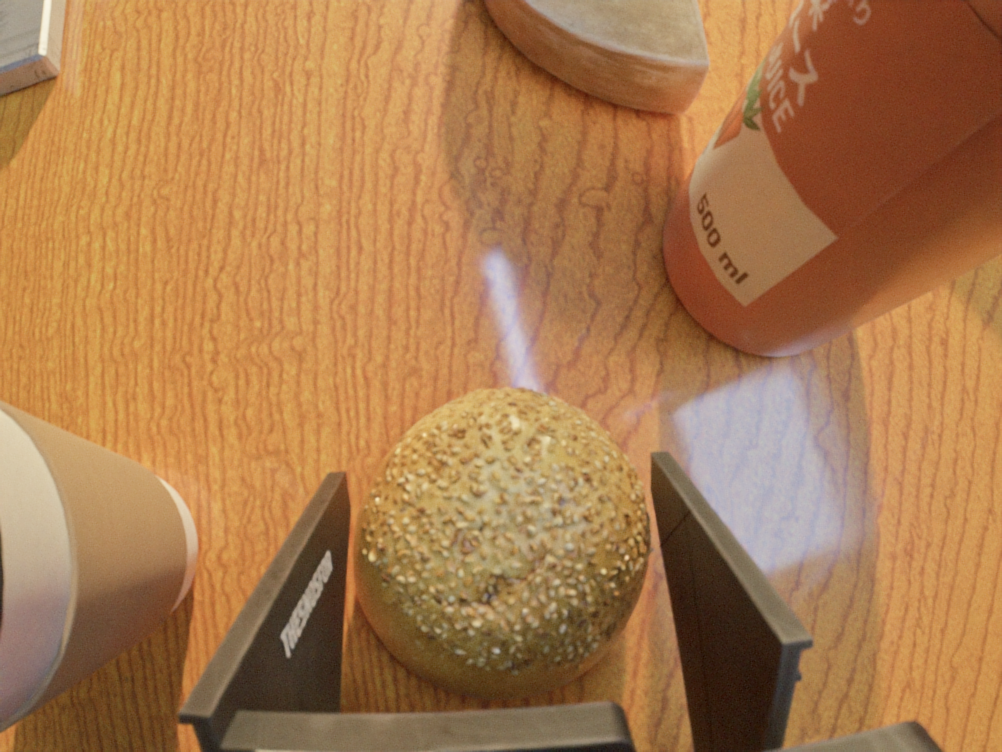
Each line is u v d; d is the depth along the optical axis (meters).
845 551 0.164
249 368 0.167
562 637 0.125
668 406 0.171
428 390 0.168
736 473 0.168
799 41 0.098
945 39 0.067
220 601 0.151
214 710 0.067
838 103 0.090
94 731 0.140
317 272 0.175
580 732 0.069
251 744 0.068
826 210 0.106
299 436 0.163
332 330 0.171
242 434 0.162
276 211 0.178
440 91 0.192
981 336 0.184
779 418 0.172
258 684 0.081
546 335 0.174
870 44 0.079
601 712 0.072
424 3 0.200
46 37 0.177
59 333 0.166
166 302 0.170
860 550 0.164
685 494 0.120
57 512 0.084
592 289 0.178
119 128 0.183
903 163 0.086
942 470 0.171
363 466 0.162
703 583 0.107
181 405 0.163
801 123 0.101
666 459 0.139
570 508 0.128
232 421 0.163
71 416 0.160
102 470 0.107
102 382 0.163
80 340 0.165
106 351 0.165
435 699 0.149
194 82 0.188
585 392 0.171
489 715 0.073
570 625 0.125
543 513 0.127
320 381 0.167
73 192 0.176
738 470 0.168
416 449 0.137
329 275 0.175
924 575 0.163
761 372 0.175
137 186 0.178
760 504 0.166
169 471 0.159
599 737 0.068
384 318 0.172
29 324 0.166
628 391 0.172
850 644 0.157
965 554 0.165
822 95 0.094
